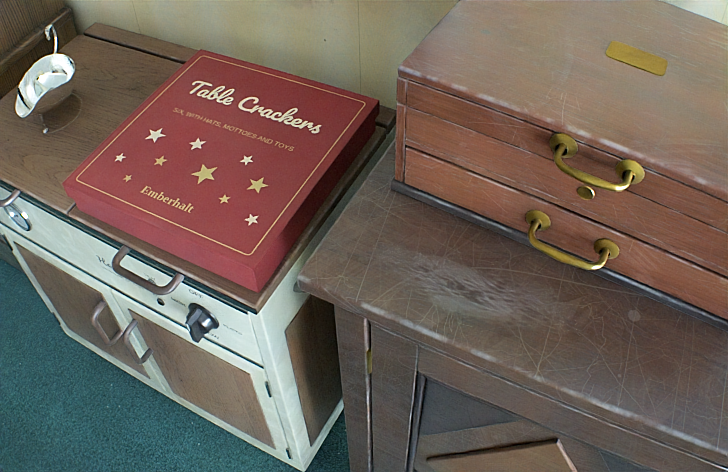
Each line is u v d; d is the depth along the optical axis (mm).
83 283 1149
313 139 934
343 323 699
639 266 585
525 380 566
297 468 1321
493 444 764
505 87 561
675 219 528
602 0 657
